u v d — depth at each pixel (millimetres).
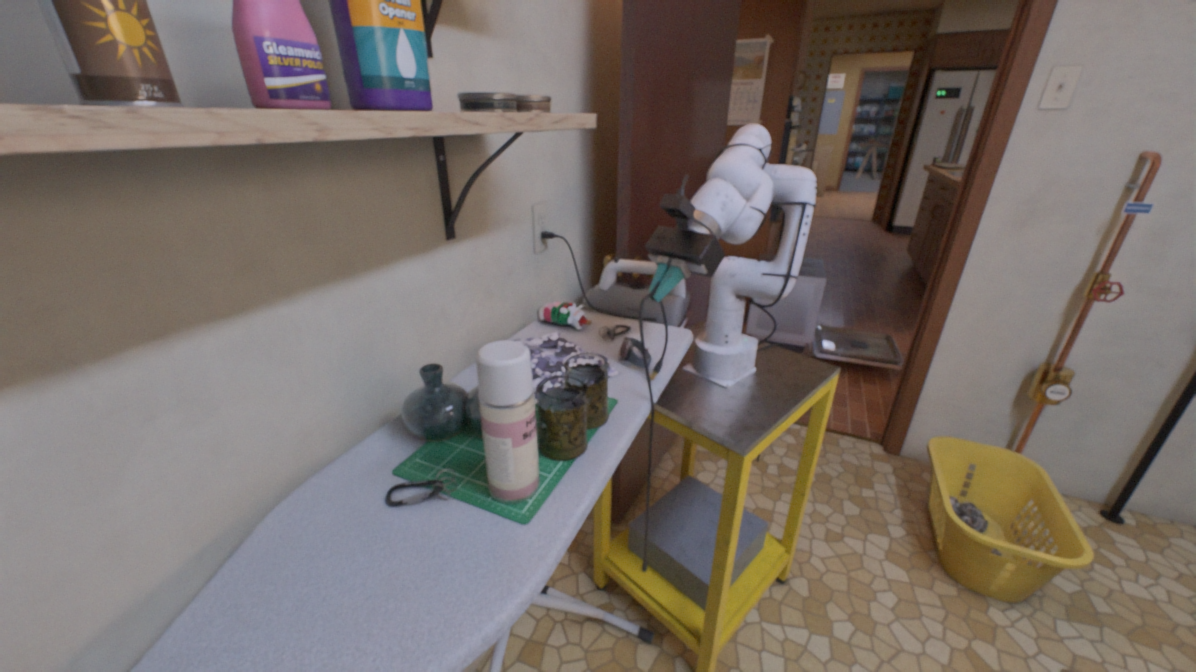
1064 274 1569
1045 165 1488
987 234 1613
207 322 527
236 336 557
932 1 5090
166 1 450
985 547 1345
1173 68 1310
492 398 529
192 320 514
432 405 682
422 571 506
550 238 1134
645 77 1128
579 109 1220
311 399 661
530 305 1166
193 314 513
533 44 990
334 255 654
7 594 424
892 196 5824
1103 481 1749
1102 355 1609
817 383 1093
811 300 2575
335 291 665
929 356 1817
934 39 5120
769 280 973
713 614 1078
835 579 1479
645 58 1108
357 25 483
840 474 1911
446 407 686
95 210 430
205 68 486
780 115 2735
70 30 308
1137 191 1374
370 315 728
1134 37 1317
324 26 588
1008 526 1628
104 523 476
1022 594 1379
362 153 666
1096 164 1441
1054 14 1362
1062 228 1528
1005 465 1668
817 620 1359
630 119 1117
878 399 2417
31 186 394
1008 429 1812
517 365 519
